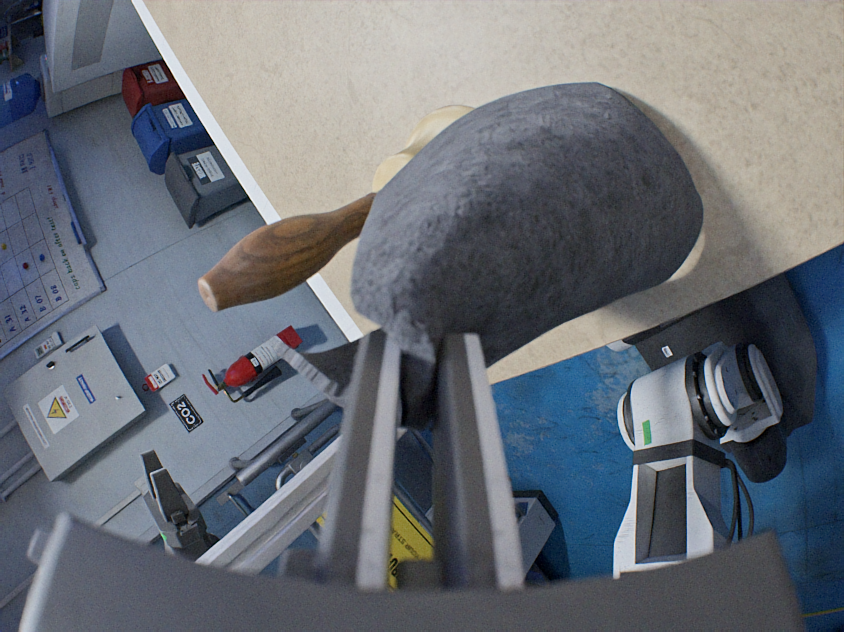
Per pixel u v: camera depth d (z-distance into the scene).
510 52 0.165
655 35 0.120
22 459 1.022
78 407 1.197
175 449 1.510
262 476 1.730
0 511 0.885
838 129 0.083
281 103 0.281
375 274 0.090
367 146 0.253
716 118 0.123
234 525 1.570
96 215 1.555
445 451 0.062
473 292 0.095
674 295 0.177
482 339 0.106
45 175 1.385
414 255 0.088
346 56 0.222
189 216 1.677
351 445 0.060
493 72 0.177
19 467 1.003
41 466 1.017
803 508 0.899
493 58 0.172
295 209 0.340
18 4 1.161
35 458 1.092
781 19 0.077
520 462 1.814
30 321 1.227
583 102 0.129
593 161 0.111
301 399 1.938
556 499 1.787
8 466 0.988
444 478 0.059
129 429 1.413
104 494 1.246
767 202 0.124
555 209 0.101
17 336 1.168
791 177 0.111
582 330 0.224
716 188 0.139
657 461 0.473
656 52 0.124
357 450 0.059
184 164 1.590
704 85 0.119
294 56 0.247
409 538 1.390
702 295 0.166
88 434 1.192
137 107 1.581
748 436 0.688
